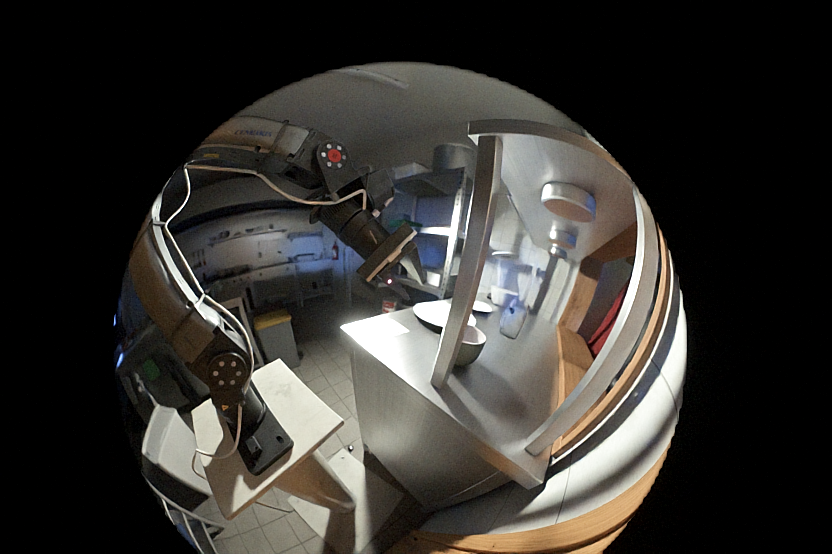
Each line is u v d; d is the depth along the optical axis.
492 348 0.529
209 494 0.426
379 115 0.653
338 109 0.485
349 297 3.107
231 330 0.154
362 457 1.015
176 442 0.338
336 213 0.173
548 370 0.451
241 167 0.887
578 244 0.376
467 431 0.278
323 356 1.874
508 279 1.126
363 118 0.684
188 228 1.022
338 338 2.227
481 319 0.746
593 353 0.704
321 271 3.601
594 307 0.697
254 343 1.242
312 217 0.170
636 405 0.072
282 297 2.957
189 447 0.434
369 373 0.526
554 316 0.871
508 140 0.095
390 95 0.364
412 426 0.445
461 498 0.390
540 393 0.360
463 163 0.698
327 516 0.648
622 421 0.089
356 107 0.499
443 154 0.693
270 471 0.145
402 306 1.701
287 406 0.231
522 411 0.312
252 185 1.180
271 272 2.282
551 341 0.659
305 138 0.077
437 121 0.698
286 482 0.214
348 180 0.141
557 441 0.223
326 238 3.065
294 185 1.603
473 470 0.317
